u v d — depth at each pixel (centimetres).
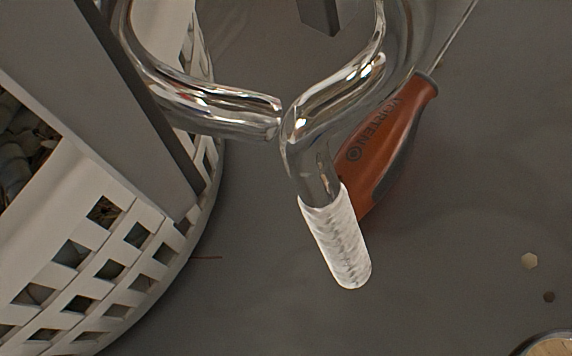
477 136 29.1
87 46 5.1
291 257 28.9
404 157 28.2
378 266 27.5
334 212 10.7
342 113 8.3
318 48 34.5
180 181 7.1
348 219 11.3
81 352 27.3
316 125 8.5
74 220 18.6
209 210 30.6
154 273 27.3
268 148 32.3
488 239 26.6
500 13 32.1
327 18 8.4
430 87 29.1
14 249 17.6
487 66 30.8
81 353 27.6
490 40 31.5
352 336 26.4
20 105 30.9
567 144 27.6
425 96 29.1
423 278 26.7
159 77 7.6
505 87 29.9
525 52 30.5
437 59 30.1
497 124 29.1
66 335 24.6
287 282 28.4
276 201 30.6
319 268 28.3
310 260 28.6
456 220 27.5
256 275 29.0
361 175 27.1
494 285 25.7
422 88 29.0
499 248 26.3
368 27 34.2
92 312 24.7
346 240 11.6
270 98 8.6
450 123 29.9
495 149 28.5
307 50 34.7
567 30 30.4
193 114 8.0
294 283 28.3
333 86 8.2
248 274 29.2
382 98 8.1
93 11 5.1
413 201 28.5
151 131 6.3
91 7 5.1
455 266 26.5
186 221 31.0
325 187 9.9
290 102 33.3
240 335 27.8
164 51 20.3
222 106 8.2
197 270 30.1
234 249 30.0
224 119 8.2
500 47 31.1
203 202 29.5
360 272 13.2
